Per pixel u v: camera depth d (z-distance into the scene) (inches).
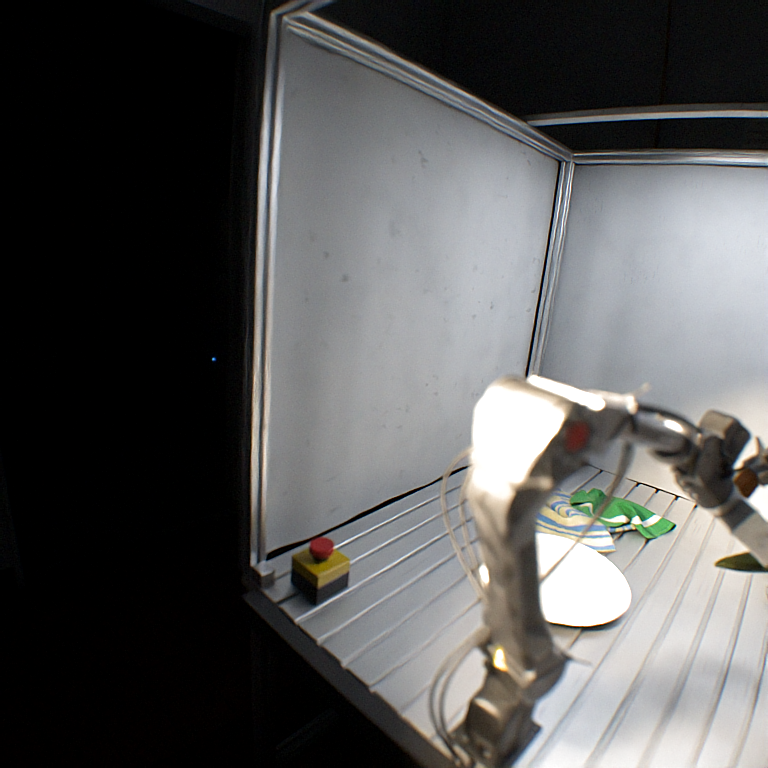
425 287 38.47
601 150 46.52
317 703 50.46
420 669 24.25
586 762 19.20
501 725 18.17
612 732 21.21
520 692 17.98
